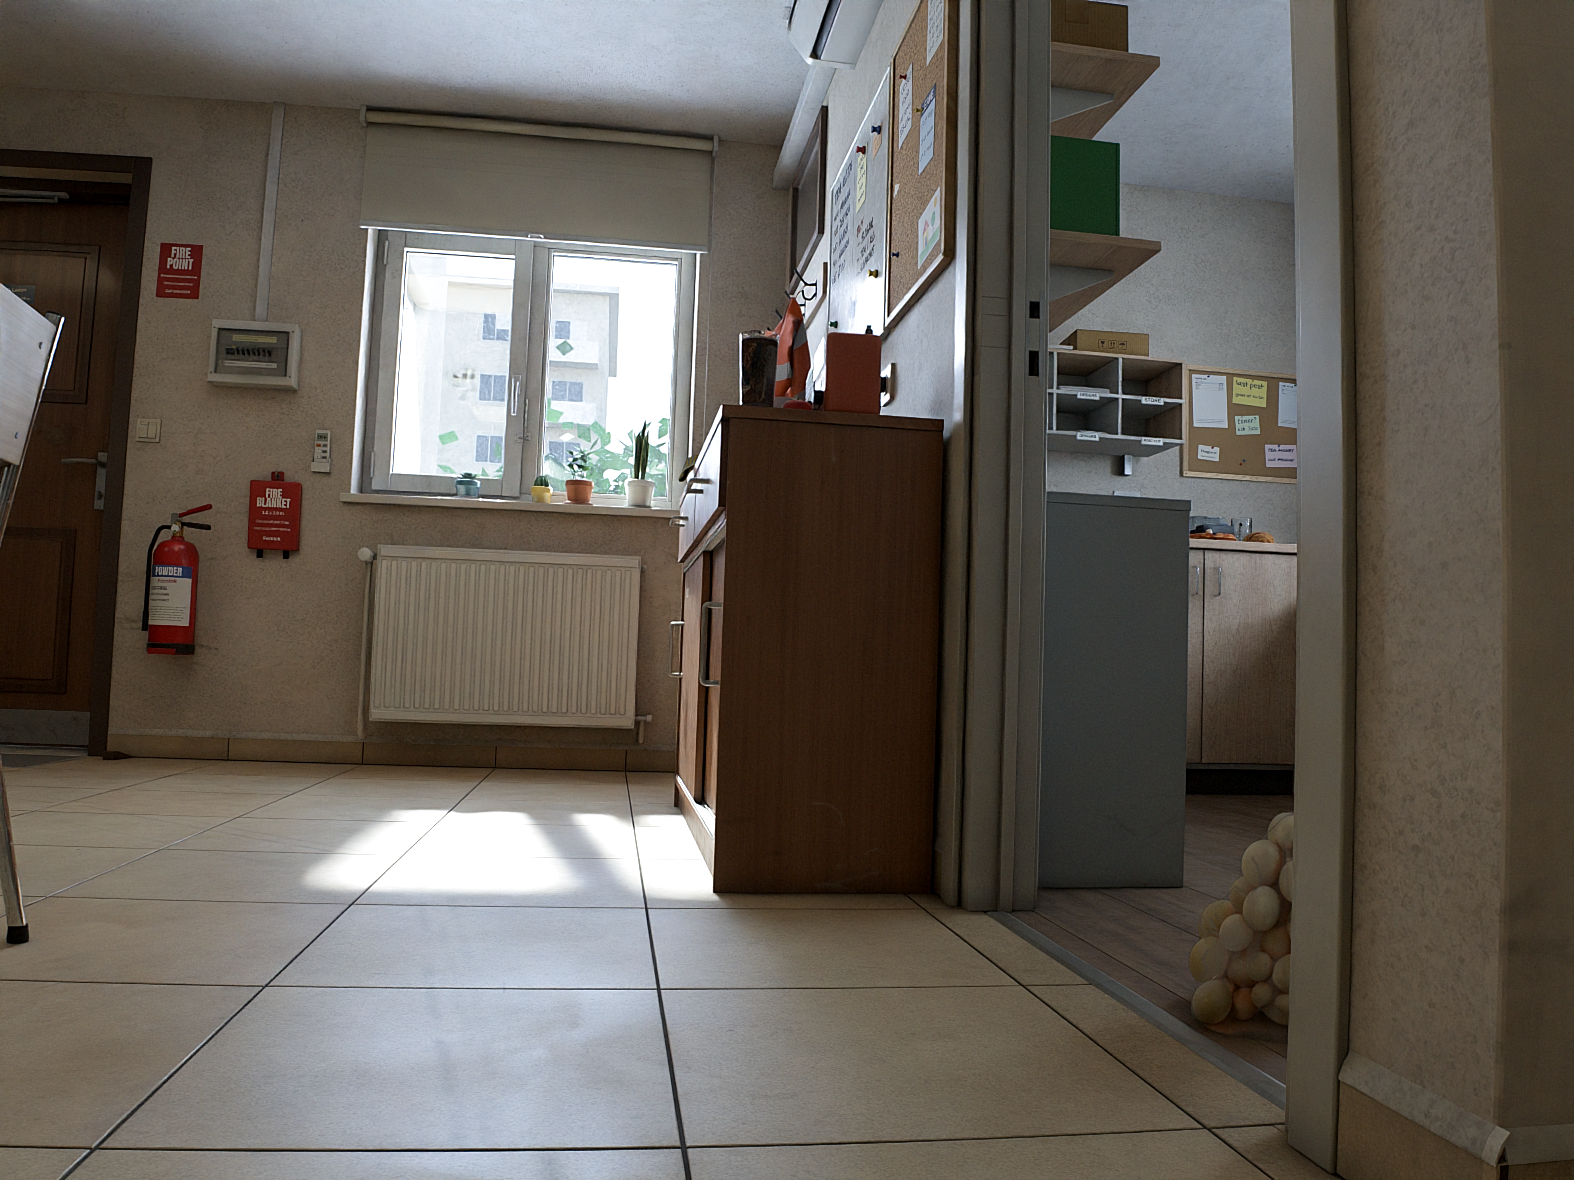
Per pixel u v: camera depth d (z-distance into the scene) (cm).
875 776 201.2
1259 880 129.0
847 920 178.0
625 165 420.0
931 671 203.7
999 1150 92.3
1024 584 191.9
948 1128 96.8
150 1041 109.2
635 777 389.0
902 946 162.1
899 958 155.2
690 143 419.9
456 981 135.9
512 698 392.7
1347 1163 86.5
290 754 392.2
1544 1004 73.9
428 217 408.1
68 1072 99.6
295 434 399.1
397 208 406.6
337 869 202.9
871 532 203.4
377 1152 87.4
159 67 378.3
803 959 153.0
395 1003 126.1
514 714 392.6
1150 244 217.7
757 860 197.4
